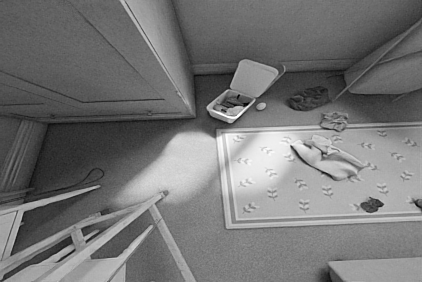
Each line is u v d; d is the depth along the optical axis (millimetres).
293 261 733
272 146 931
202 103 1048
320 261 732
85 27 266
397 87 843
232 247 754
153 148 936
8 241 463
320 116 1007
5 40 287
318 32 779
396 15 696
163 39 414
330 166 858
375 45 896
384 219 789
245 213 802
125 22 253
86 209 818
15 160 822
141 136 965
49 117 791
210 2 602
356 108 1027
